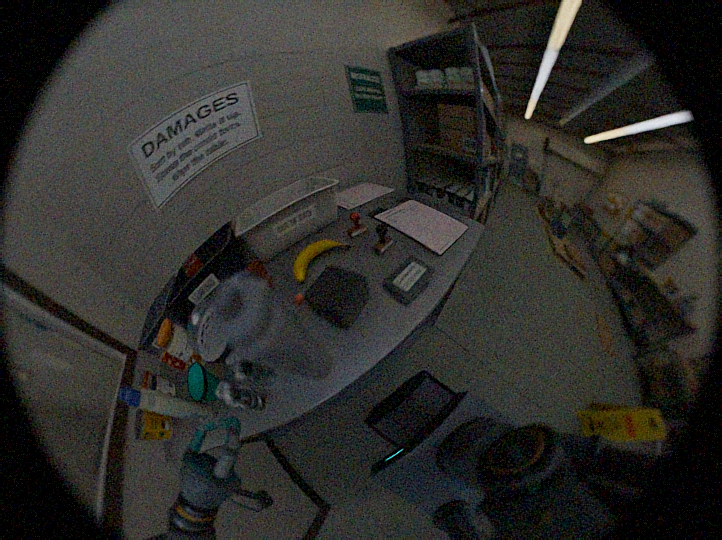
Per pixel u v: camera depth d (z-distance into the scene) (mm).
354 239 503
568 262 892
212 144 282
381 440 572
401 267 380
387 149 895
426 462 111
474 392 653
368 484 276
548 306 777
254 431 143
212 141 273
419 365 932
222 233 505
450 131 621
